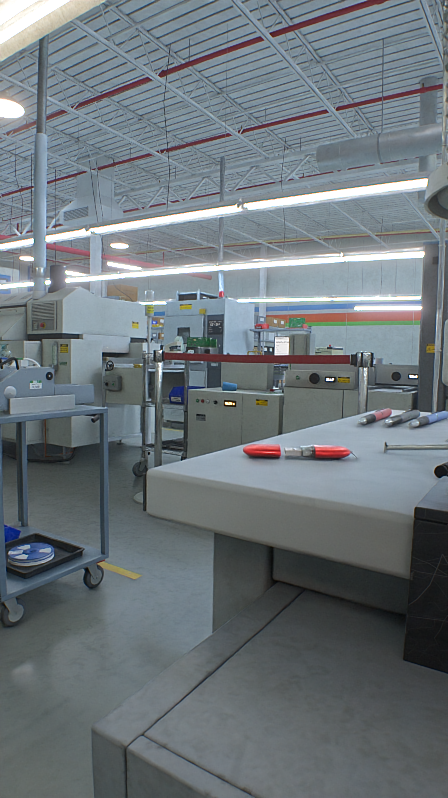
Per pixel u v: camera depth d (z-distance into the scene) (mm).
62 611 1841
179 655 1585
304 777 150
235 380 3825
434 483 273
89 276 11028
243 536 262
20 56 7067
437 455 356
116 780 165
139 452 5023
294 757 159
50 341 4303
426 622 208
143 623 1777
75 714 1292
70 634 1686
